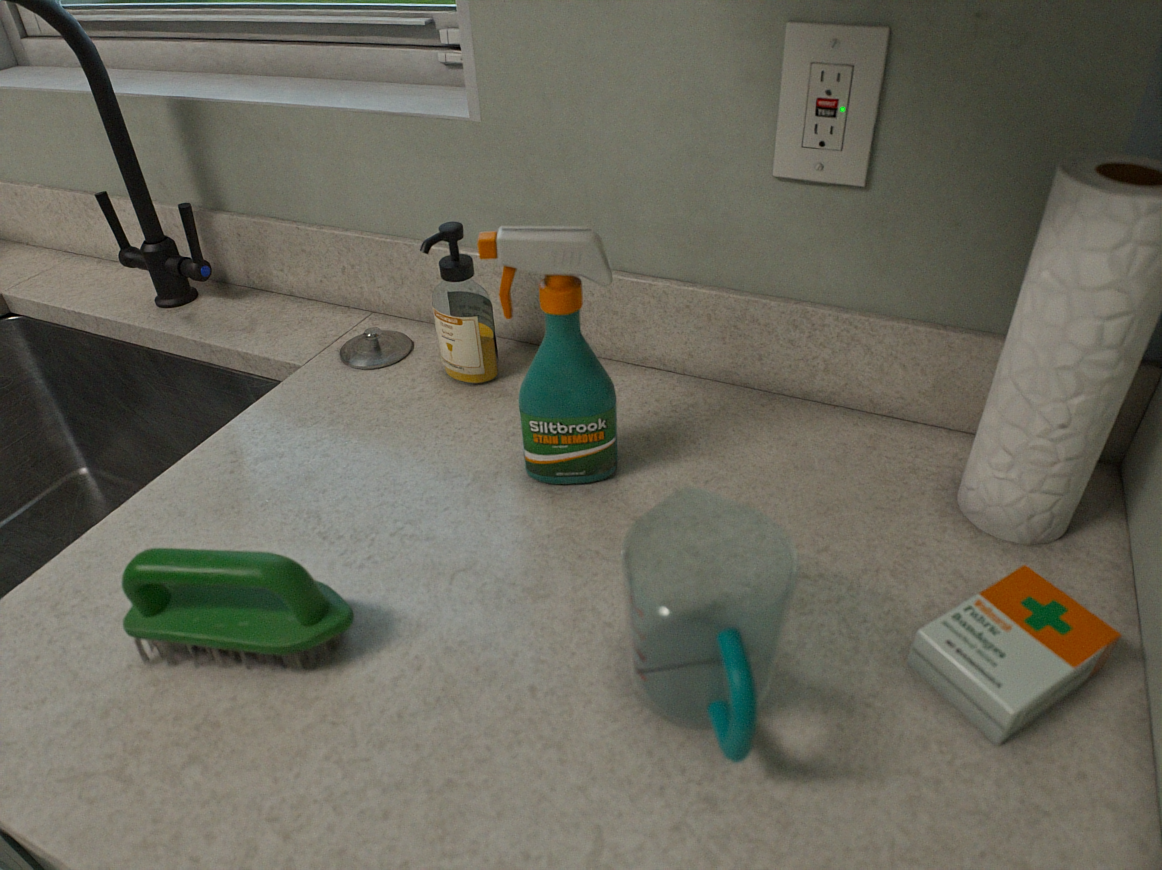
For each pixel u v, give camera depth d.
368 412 0.795
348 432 0.769
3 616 0.593
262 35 0.964
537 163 0.776
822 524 0.642
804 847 0.436
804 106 0.638
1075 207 0.477
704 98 0.673
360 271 0.936
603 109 0.716
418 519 0.666
